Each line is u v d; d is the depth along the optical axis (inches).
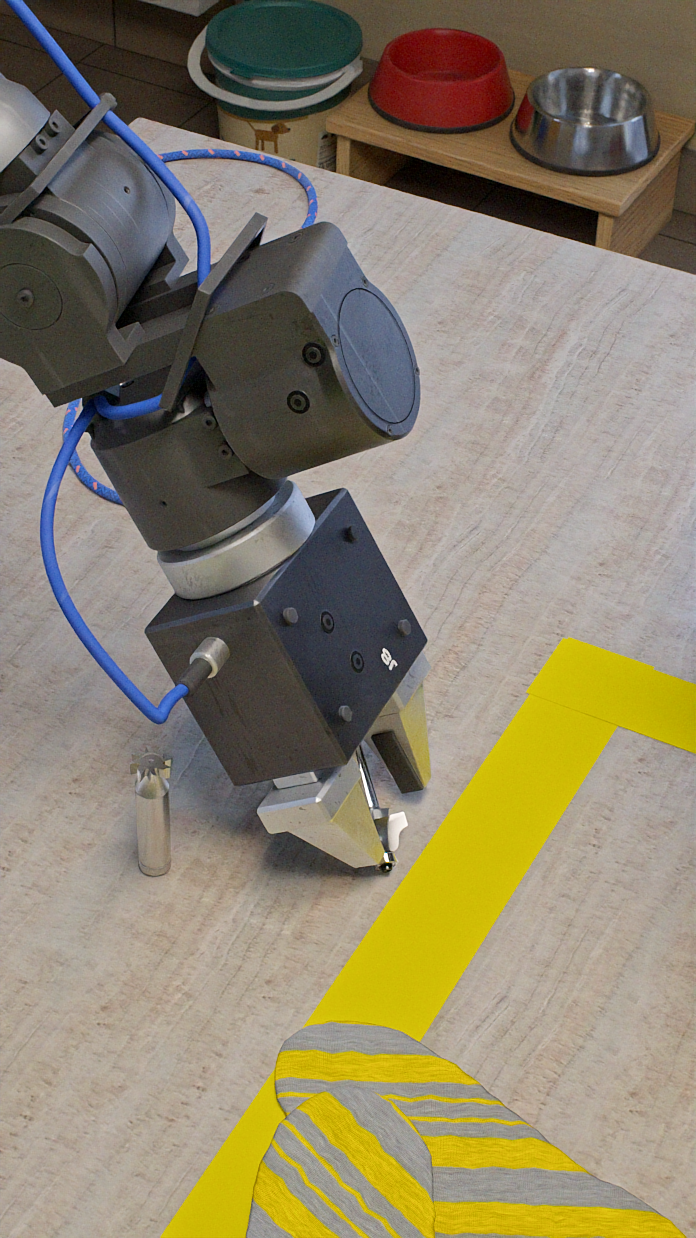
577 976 33.28
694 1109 31.53
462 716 37.40
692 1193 30.48
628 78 101.52
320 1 110.22
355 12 109.60
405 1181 30.27
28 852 34.81
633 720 37.44
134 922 33.81
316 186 50.18
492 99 101.77
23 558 40.14
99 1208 30.02
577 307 46.81
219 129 107.42
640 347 45.77
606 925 34.05
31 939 33.49
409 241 48.56
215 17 105.64
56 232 29.49
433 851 35.07
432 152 100.64
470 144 100.96
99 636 38.63
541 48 105.76
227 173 50.49
